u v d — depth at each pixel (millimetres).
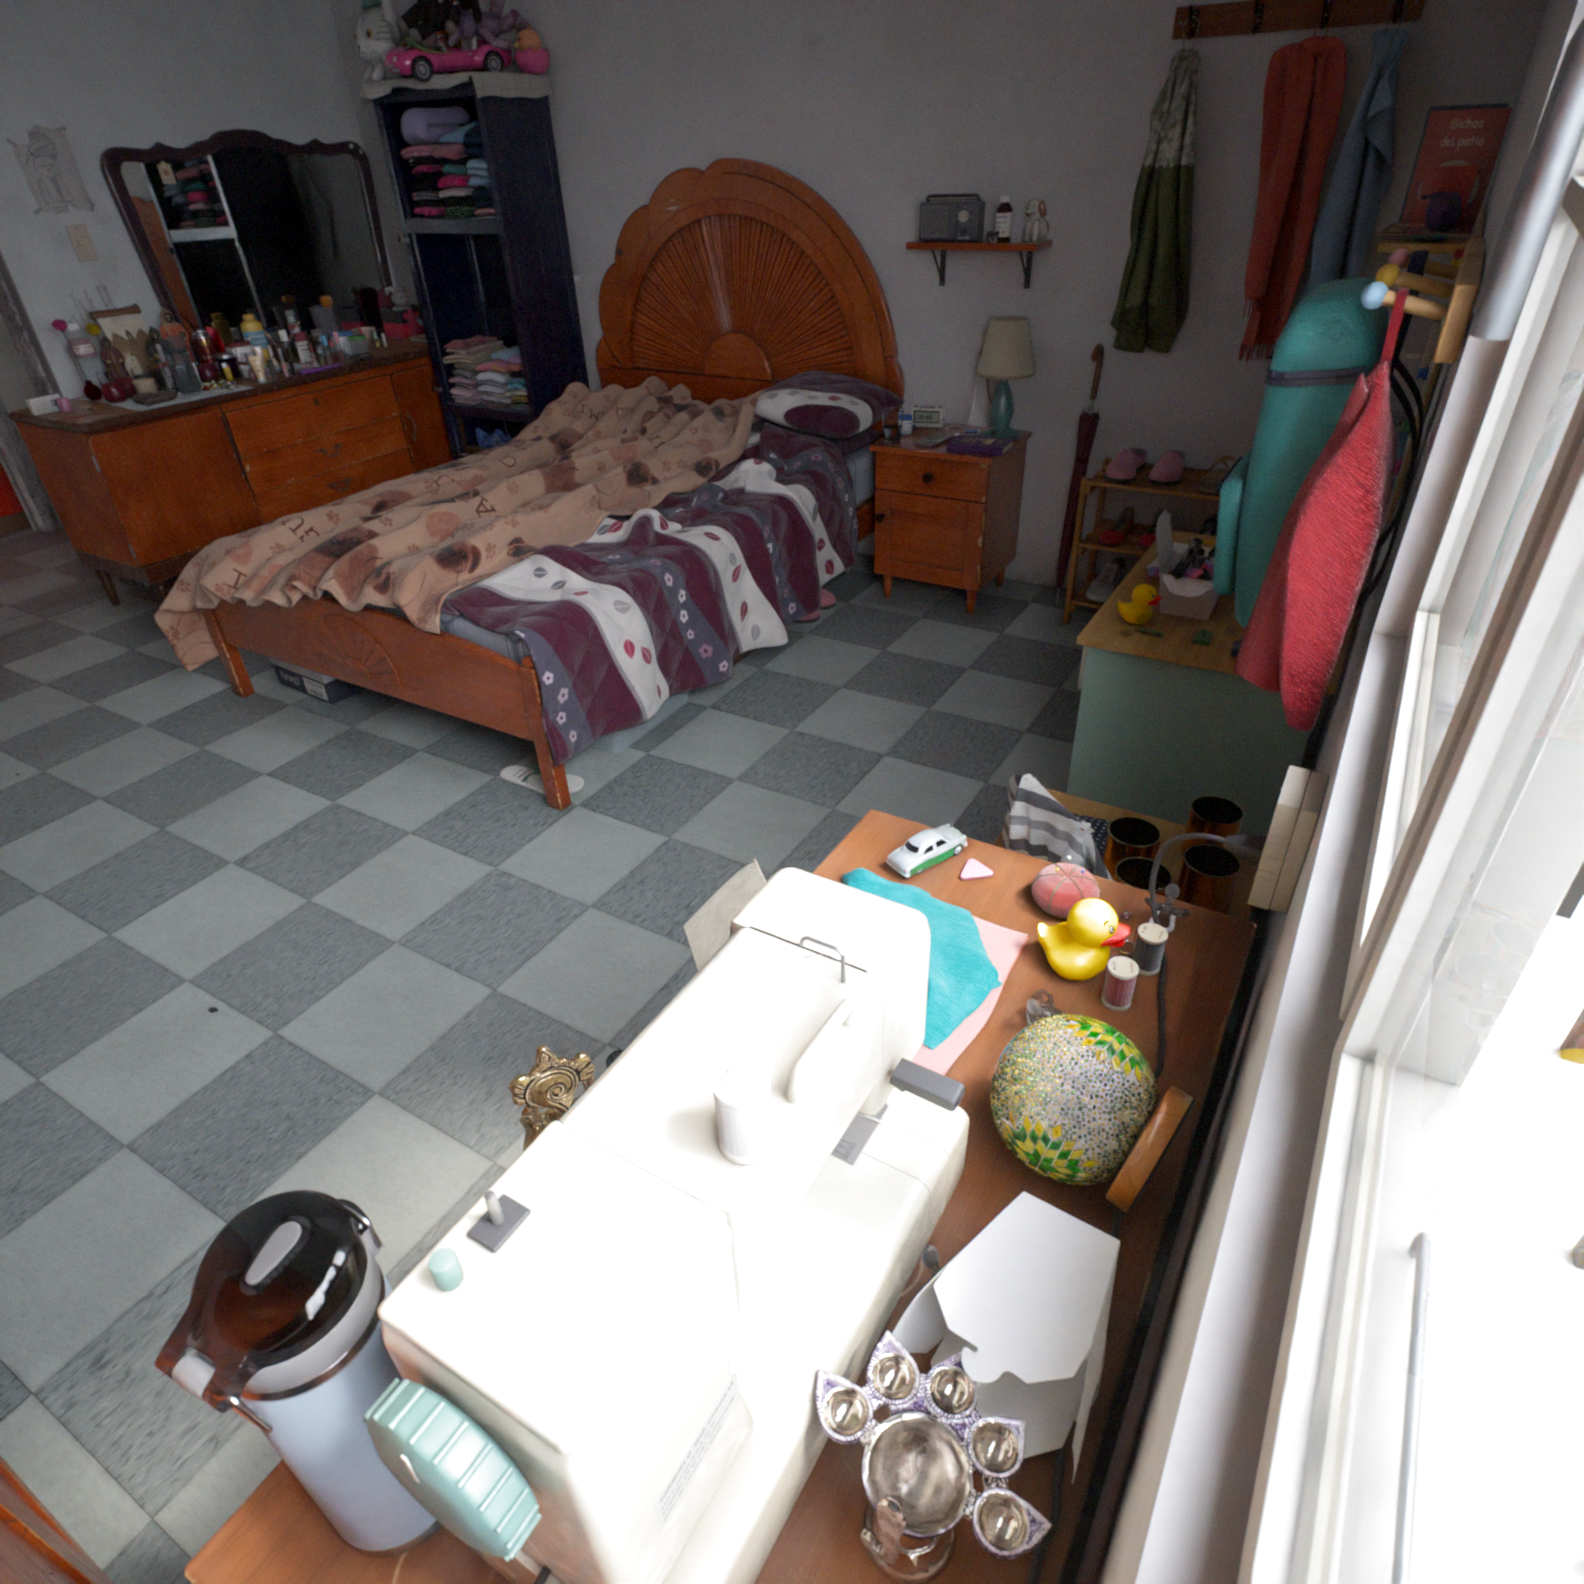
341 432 4014
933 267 3312
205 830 2520
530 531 2696
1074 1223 663
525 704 2396
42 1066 1874
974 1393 567
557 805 2524
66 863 2421
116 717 3056
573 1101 723
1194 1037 883
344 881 2321
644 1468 432
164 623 2936
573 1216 448
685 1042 533
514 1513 386
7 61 3205
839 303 3484
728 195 3499
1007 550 3539
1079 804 1749
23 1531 870
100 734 2968
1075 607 3347
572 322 4078
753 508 2988
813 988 563
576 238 3971
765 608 3029
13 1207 1621
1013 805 1481
